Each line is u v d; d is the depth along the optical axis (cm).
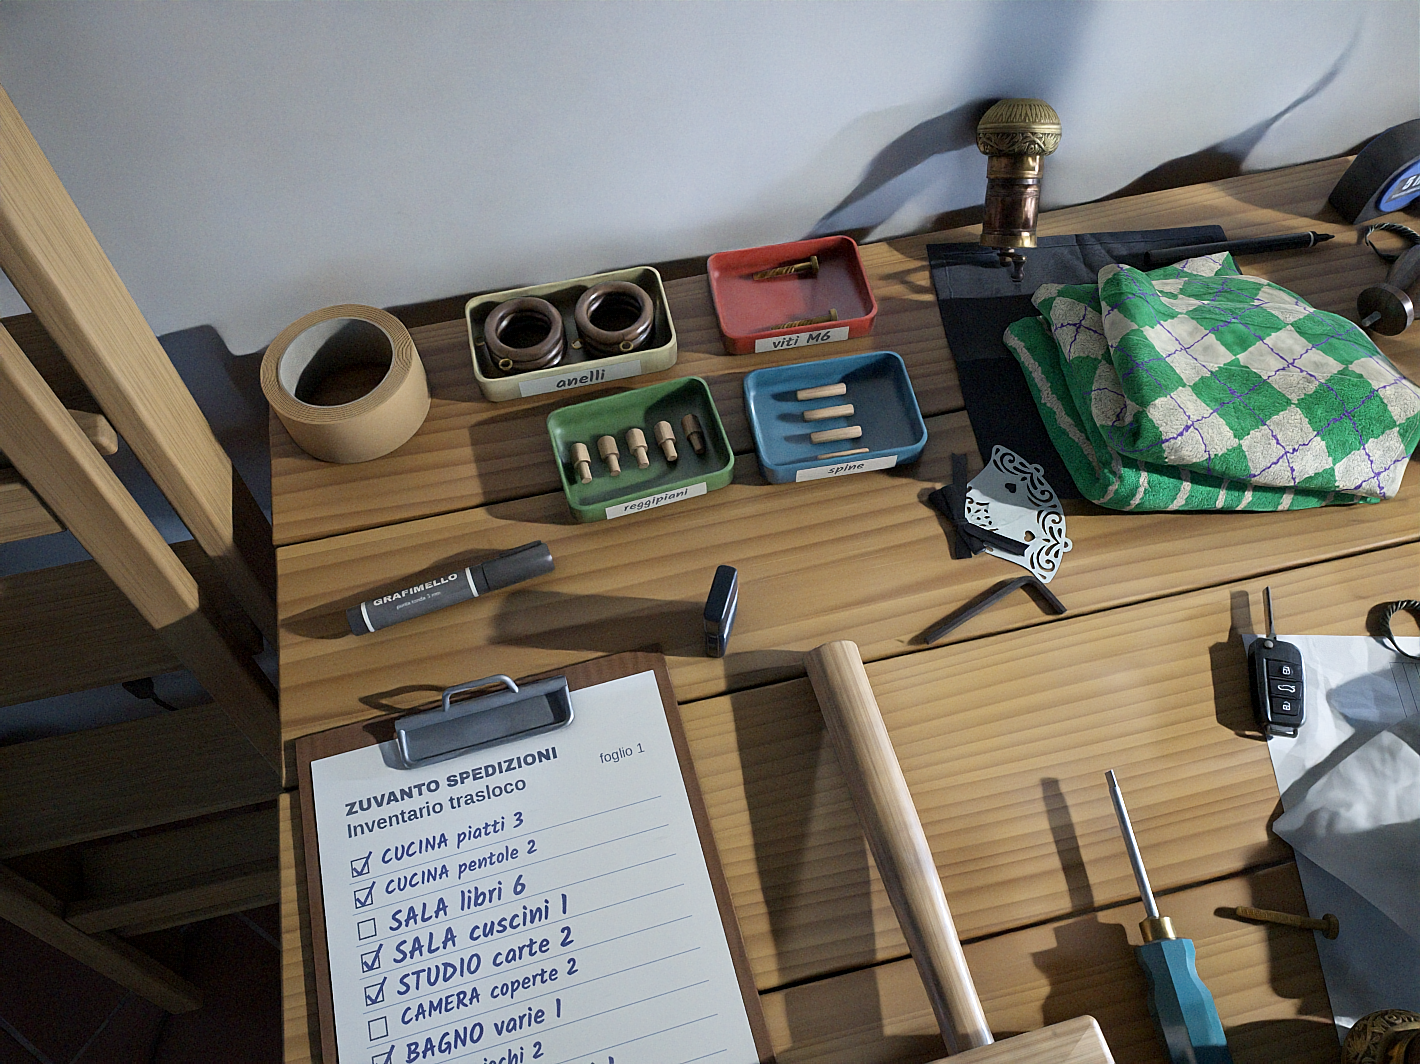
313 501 71.4
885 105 75.5
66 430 57.6
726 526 69.9
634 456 72.4
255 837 114.4
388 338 72.2
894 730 62.7
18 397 54.6
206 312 77.9
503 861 59.0
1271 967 55.9
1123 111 81.2
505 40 64.7
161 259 73.0
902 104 75.8
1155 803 60.3
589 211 77.8
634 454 72.0
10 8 56.7
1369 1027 51.5
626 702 63.5
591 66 67.5
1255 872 58.5
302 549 69.6
